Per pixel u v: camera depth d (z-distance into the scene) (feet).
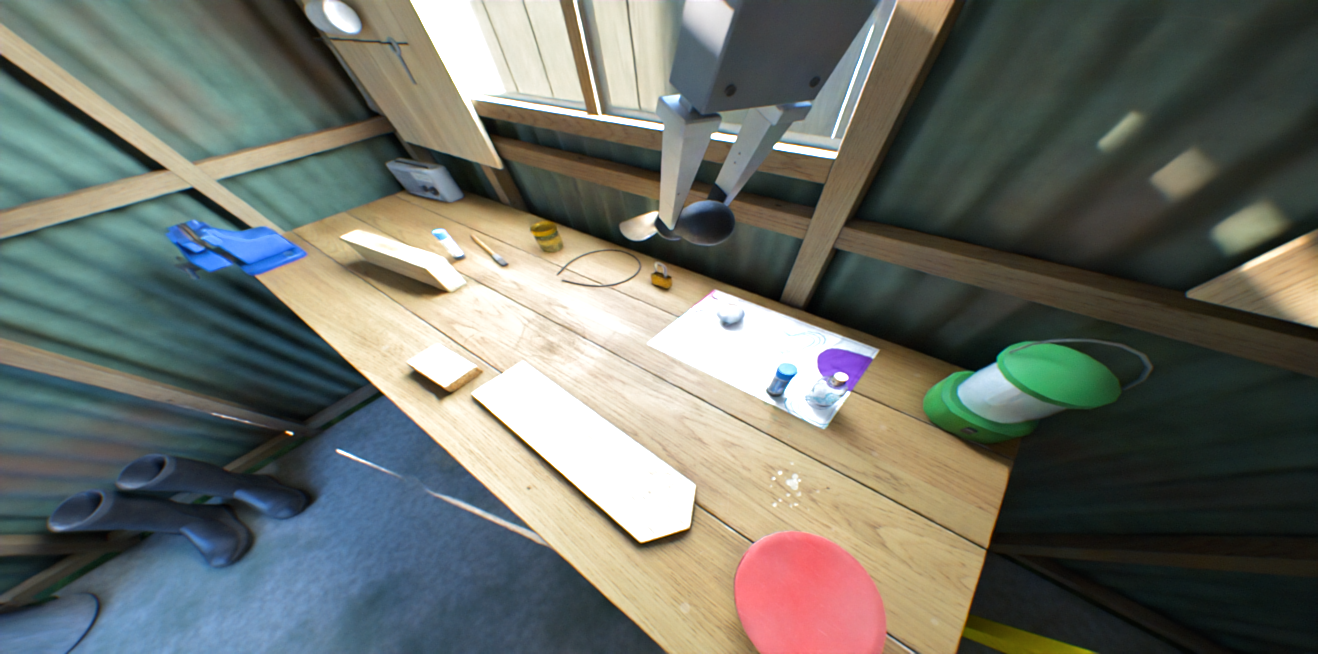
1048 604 3.129
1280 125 0.872
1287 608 2.077
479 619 3.278
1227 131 0.935
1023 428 1.387
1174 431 1.638
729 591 1.227
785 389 1.772
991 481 1.426
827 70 0.609
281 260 2.808
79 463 3.326
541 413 1.718
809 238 1.750
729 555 1.300
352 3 2.213
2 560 3.329
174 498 3.984
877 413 1.659
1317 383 1.246
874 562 1.261
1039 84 1.041
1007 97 1.118
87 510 3.301
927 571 1.235
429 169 3.190
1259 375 1.285
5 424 2.858
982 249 1.440
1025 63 1.049
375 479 4.255
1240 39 0.815
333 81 3.073
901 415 1.645
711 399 1.761
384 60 2.516
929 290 1.792
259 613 3.402
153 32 2.364
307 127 3.112
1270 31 0.797
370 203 3.539
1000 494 1.391
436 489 4.131
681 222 0.929
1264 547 1.750
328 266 2.788
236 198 2.950
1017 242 1.389
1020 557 3.200
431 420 1.767
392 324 2.276
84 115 2.360
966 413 1.443
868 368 1.837
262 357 3.872
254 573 3.638
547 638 3.158
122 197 2.547
